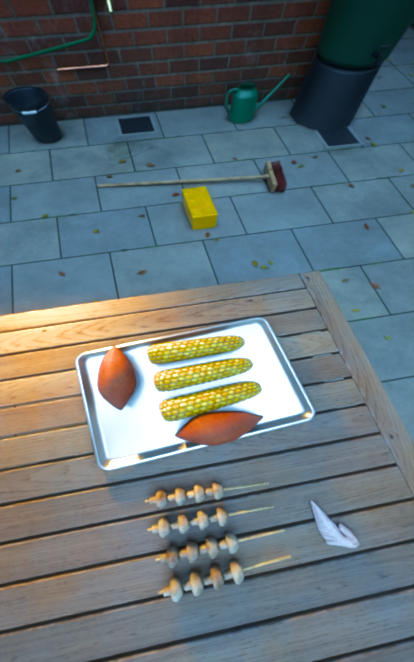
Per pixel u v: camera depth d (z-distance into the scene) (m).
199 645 0.309
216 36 1.530
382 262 1.394
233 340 0.411
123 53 1.536
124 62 1.578
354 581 0.332
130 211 1.518
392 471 0.380
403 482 0.375
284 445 0.392
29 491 0.367
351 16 1.281
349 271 1.369
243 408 0.410
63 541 0.346
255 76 1.770
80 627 0.314
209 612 0.320
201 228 1.468
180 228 1.471
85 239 1.438
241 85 1.674
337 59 1.450
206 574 0.334
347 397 0.419
